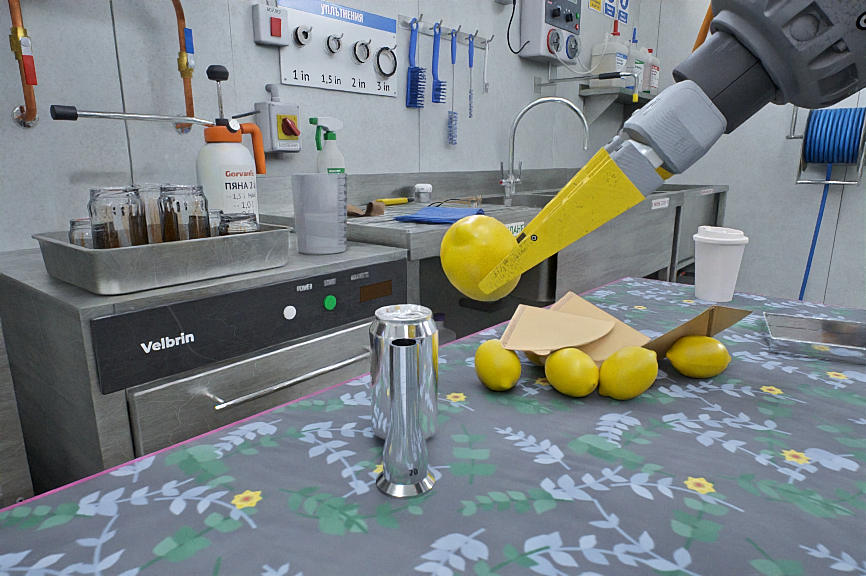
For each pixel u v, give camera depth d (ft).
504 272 1.124
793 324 2.929
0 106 3.534
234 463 1.645
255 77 4.842
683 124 0.888
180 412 2.574
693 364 2.214
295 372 3.053
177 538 1.321
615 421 1.906
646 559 1.251
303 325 3.104
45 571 1.216
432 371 1.704
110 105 4.012
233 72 4.686
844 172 9.196
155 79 4.218
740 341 2.735
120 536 1.328
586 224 1.005
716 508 1.432
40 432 3.027
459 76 6.942
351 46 5.553
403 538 1.320
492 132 7.660
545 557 1.257
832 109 9.127
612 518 1.393
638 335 2.275
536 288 5.895
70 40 3.767
